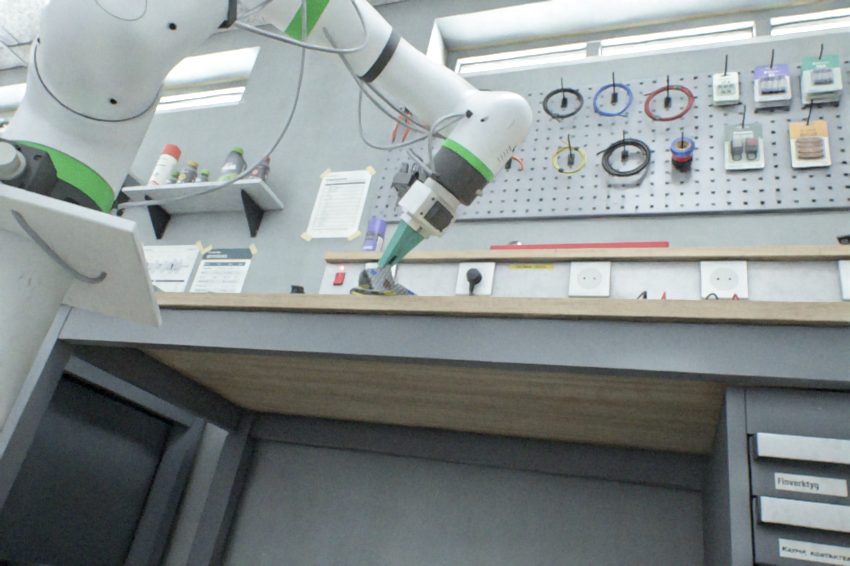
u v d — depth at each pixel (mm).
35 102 699
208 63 2887
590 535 1410
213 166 2451
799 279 1224
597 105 1955
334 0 1010
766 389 786
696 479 1341
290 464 1735
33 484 1436
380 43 1058
